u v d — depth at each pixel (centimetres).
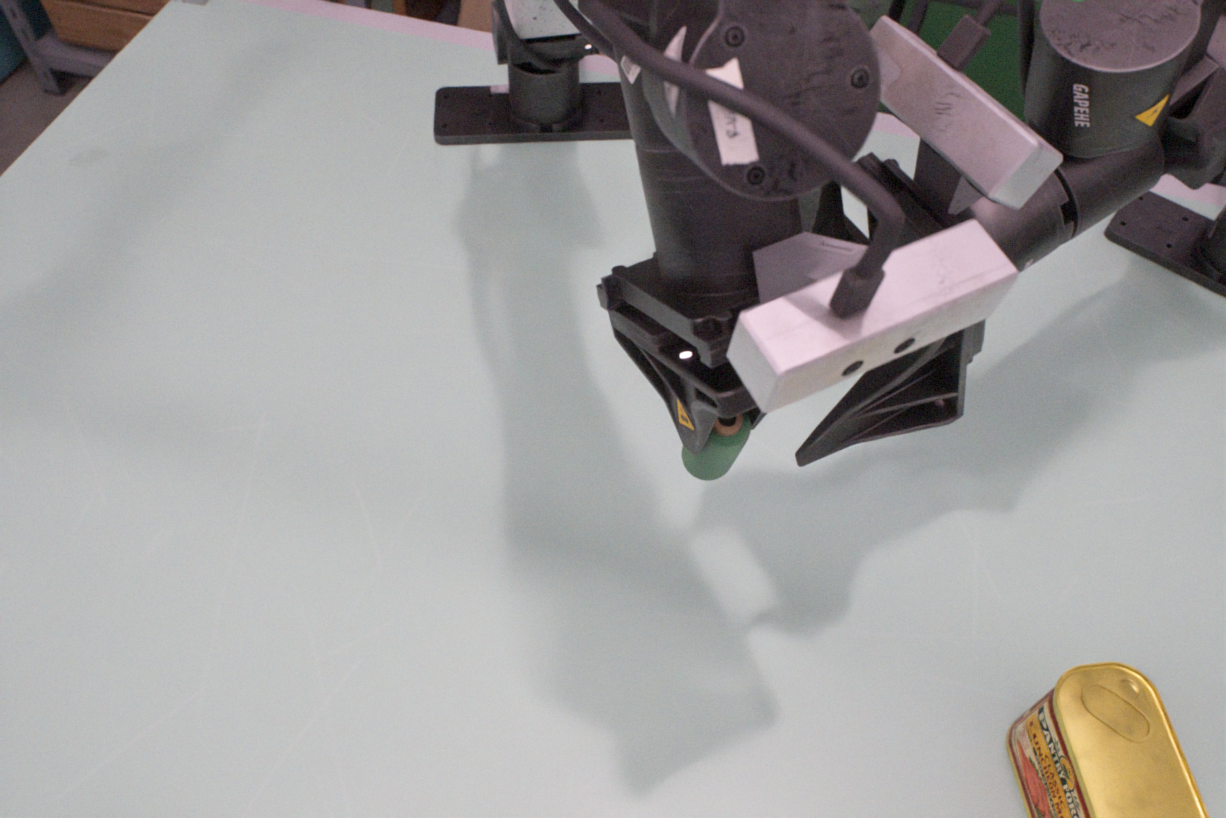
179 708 58.3
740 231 35.1
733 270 35.8
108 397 71.2
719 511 66.5
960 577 64.0
